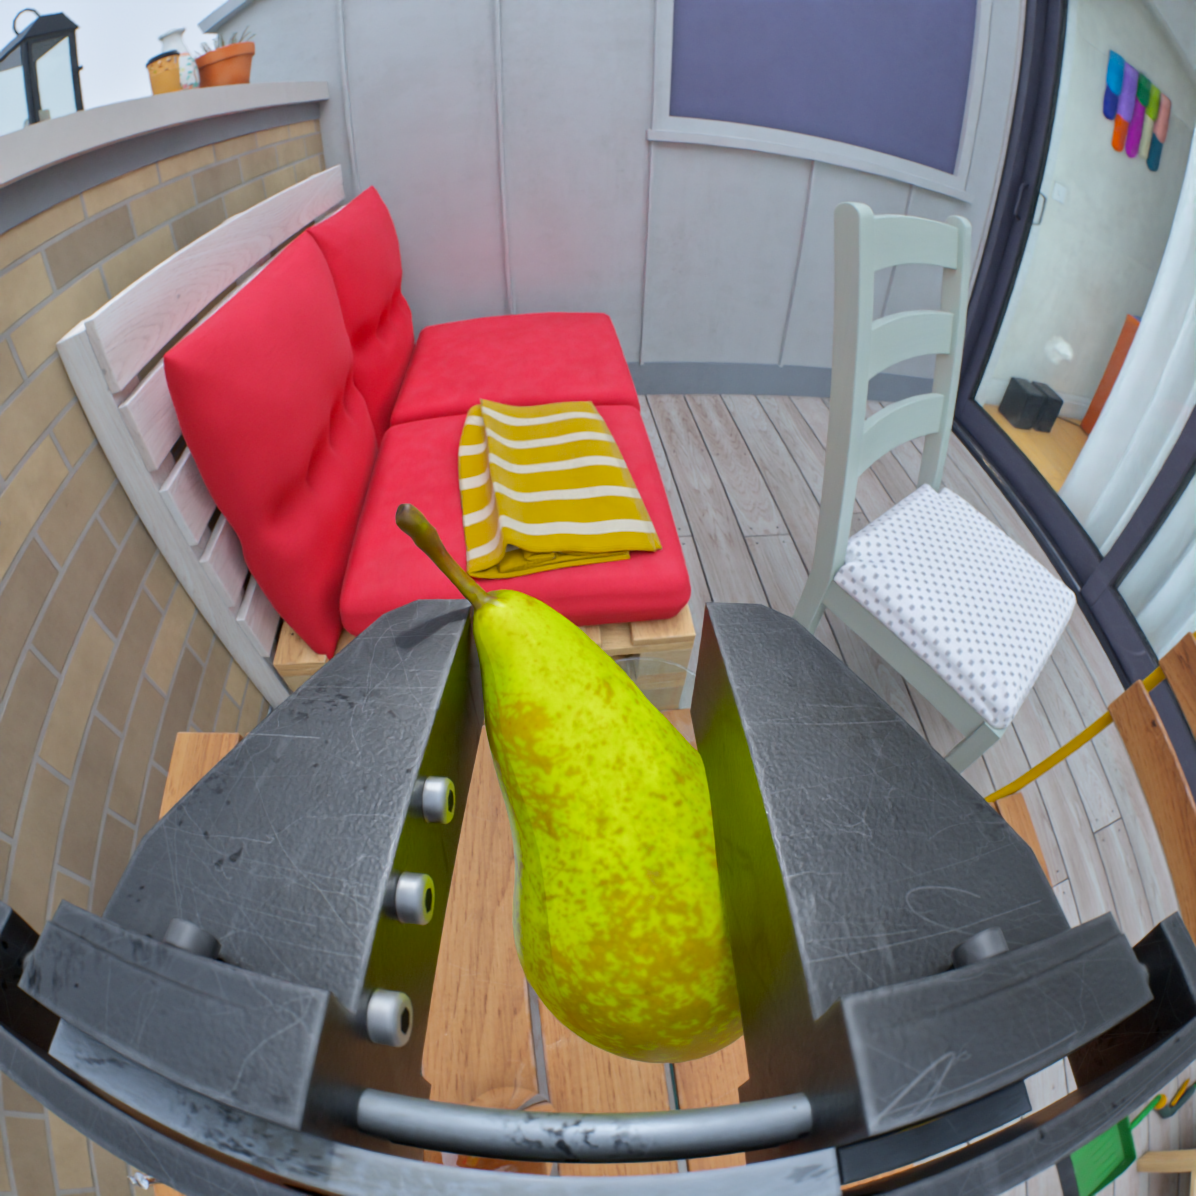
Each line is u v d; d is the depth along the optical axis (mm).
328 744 67
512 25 1019
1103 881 882
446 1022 298
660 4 988
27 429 417
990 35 873
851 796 61
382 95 1135
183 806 55
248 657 964
